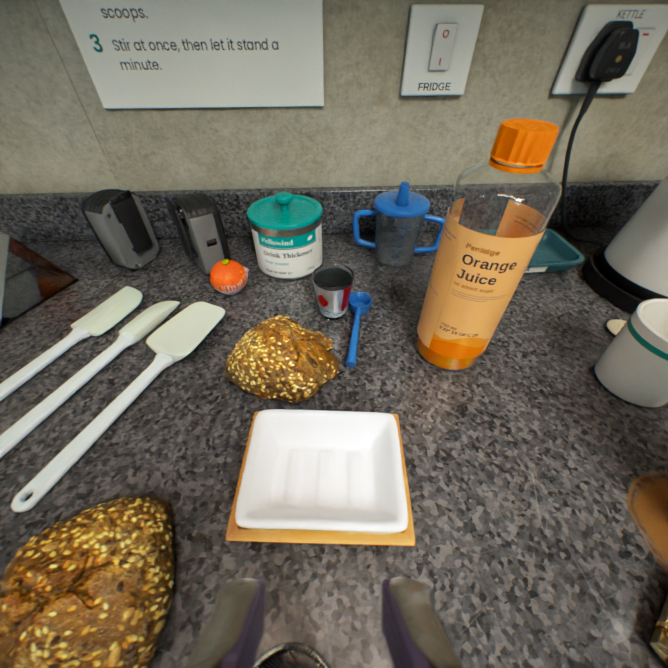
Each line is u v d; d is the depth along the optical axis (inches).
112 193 17.11
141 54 15.81
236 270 16.97
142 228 18.46
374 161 20.07
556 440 11.73
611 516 9.96
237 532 8.38
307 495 9.55
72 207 20.29
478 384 13.48
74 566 7.67
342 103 17.87
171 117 17.89
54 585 7.38
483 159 20.33
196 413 12.51
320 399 12.96
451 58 16.42
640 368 11.77
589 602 8.52
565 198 20.72
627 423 12.21
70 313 16.65
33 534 9.62
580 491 10.48
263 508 8.95
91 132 18.19
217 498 10.33
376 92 17.60
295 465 10.06
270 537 8.31
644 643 7.96
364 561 9.15
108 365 14.21
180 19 15.03
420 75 16.84
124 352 14.75
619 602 8.52
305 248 17.56
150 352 14.75
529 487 10.57
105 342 15.19
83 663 7.04
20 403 12.84
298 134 18.81
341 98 17.70
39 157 18.92
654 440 11.72
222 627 3.21
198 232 16.74
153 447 11.54
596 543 9.46
